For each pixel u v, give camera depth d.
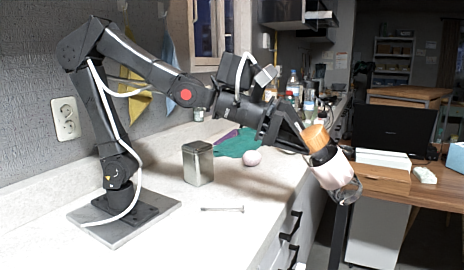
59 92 0.652
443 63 4.787
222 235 0.538
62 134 0.666
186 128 1.093
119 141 0.525
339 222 1.076
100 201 0.619
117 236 0.505
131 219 0.548
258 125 0.496
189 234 0.541
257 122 0.492
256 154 0.879
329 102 2.199
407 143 1.171
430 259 1.480
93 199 0.628
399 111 1.093
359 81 5.727
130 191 0.586
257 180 0.794
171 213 0.619
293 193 0.733
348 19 3.078
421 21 4.833
